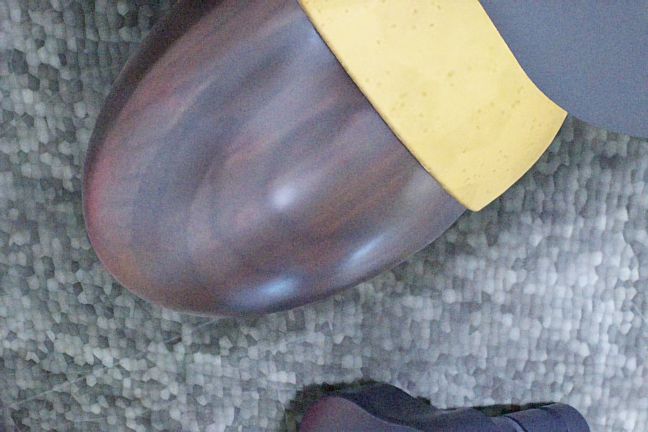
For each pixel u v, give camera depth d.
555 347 0.259
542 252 0.247
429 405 0.270
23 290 0.264
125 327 0.267
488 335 0.259
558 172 0.237
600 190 0.238
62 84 0.238
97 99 0.239
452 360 0.263
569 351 0.259
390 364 0.265
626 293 0.250
